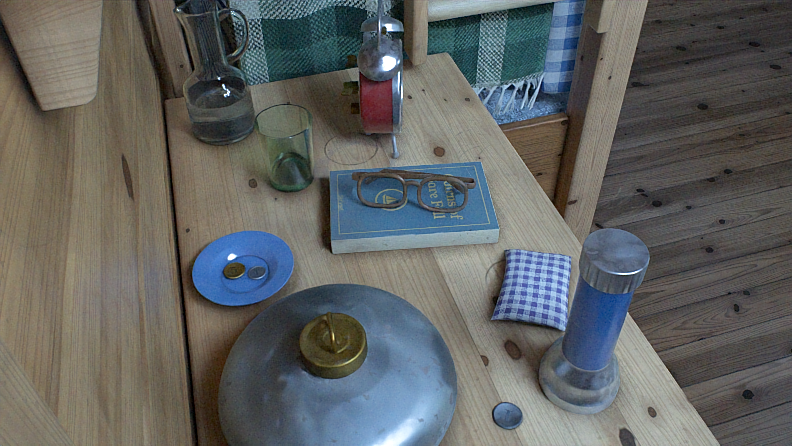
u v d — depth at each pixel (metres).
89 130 0.436
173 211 0.805
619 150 2.015
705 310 1.584
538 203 0.792
